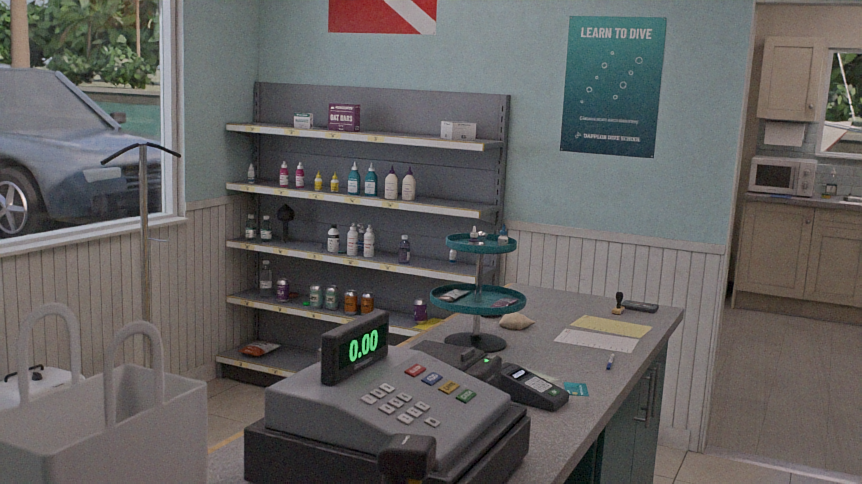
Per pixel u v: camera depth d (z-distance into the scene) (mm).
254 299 4602
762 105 6575
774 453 4022
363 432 1378
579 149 3995
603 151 3948
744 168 7018
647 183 3889
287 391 1437
